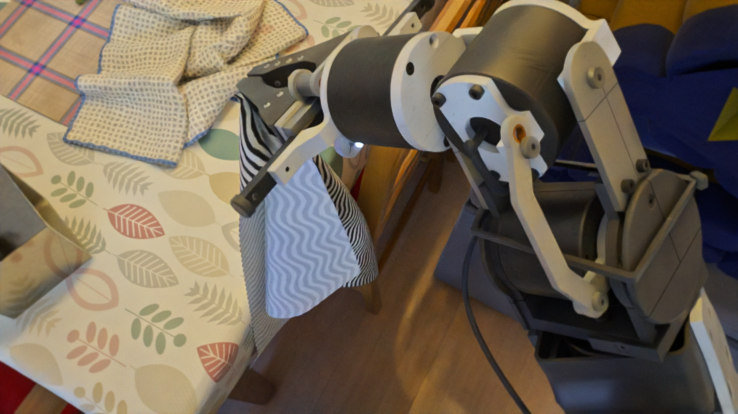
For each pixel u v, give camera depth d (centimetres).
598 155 20.9
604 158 21.1
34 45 72.6
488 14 101.0
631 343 24.1
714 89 56.8
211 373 56.1
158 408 54.3
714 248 80.0
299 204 47.3
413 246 143.8
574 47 20.3
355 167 75.4
